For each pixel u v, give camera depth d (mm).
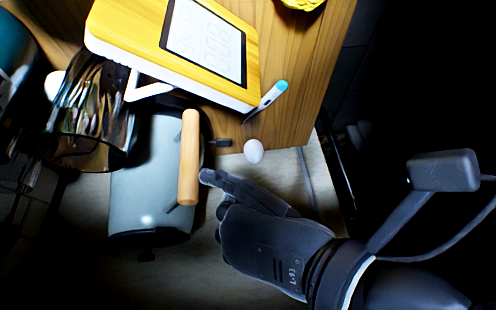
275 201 190
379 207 1699
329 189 499
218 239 207
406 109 1972
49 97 288
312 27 284
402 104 1906
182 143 279
